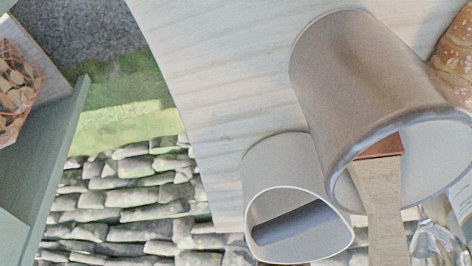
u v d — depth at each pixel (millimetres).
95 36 897
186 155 1137
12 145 1163
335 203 108
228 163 273
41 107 1180
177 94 222
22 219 823
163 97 1045
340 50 85
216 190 326
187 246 972
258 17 130
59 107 1075
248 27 140
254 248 239
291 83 148
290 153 184
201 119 236
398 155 80
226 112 216
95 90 1143
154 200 1160
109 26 841
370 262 89
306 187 161
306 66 116
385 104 59
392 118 55
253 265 776
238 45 156
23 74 962
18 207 872
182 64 193
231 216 367
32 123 1155
